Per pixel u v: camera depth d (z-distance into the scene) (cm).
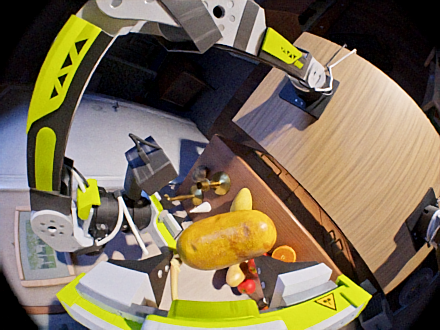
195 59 180.7
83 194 11.1
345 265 36.4
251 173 44.3
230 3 6.0
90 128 54.8
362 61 22.1
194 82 133.8
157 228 19.7
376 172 23.8
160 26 7.9
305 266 7.7
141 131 87.0
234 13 6.9
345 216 28.5
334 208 30.5
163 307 25.5
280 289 6.3
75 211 13.0
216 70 156.0
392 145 20.4
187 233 11.1
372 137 24.2
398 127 18.5
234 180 47.7
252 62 126.6
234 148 54.6
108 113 74.8
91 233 11.9
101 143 54.9
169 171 15.8
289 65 15.9
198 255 10.0
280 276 6.9
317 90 25.7
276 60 13.8
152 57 287.9
